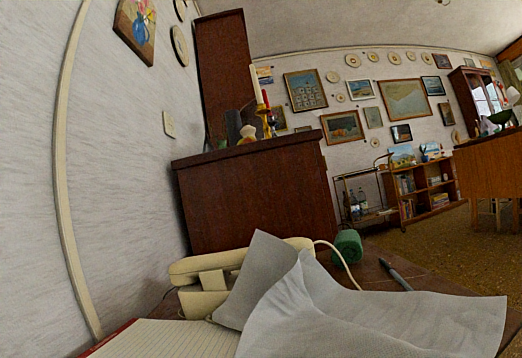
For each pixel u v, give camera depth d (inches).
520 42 46.24
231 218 23.50
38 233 6.95
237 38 48.58
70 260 8.30
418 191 83.25
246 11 67.93
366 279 11.01
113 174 14.38
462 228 55.95
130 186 16.40
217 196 23.74
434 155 91.36
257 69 99.59
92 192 11.77
